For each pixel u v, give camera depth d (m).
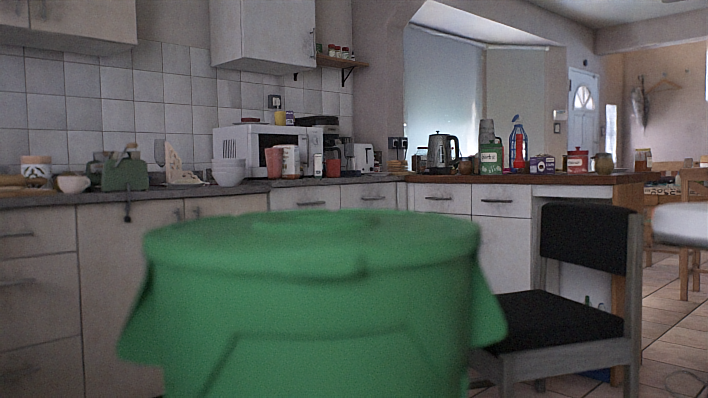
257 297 0.825
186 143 2.725
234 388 0.872
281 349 0.843
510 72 5.724
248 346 0.855
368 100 3.460
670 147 6.745
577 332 1.726
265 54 2.669
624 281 2.327
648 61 6.869
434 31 4.976
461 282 0.979
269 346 0.846
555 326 1.711
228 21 2.658
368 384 0.865
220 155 2.728
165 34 2.631
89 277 1.856
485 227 2.697
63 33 2.010
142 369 1.999
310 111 3.300
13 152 2.188
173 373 0.944
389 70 3.361
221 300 0.846
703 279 4.316
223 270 0.817
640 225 1.742
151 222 2.006
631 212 1.770
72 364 1.825
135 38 2.200
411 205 3.036
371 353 0.862
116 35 2.146
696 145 6.542
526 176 2.500
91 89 2.394
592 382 2.346
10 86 2.174
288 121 2.785
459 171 2.833
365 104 3.482
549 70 5.840
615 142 7.010
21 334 1.714
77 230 1.825
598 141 6.540
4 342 1.682
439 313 0.918
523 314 1.825
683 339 2.885
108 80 2.444
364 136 3.505
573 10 5.564
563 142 5.917
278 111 2.898
